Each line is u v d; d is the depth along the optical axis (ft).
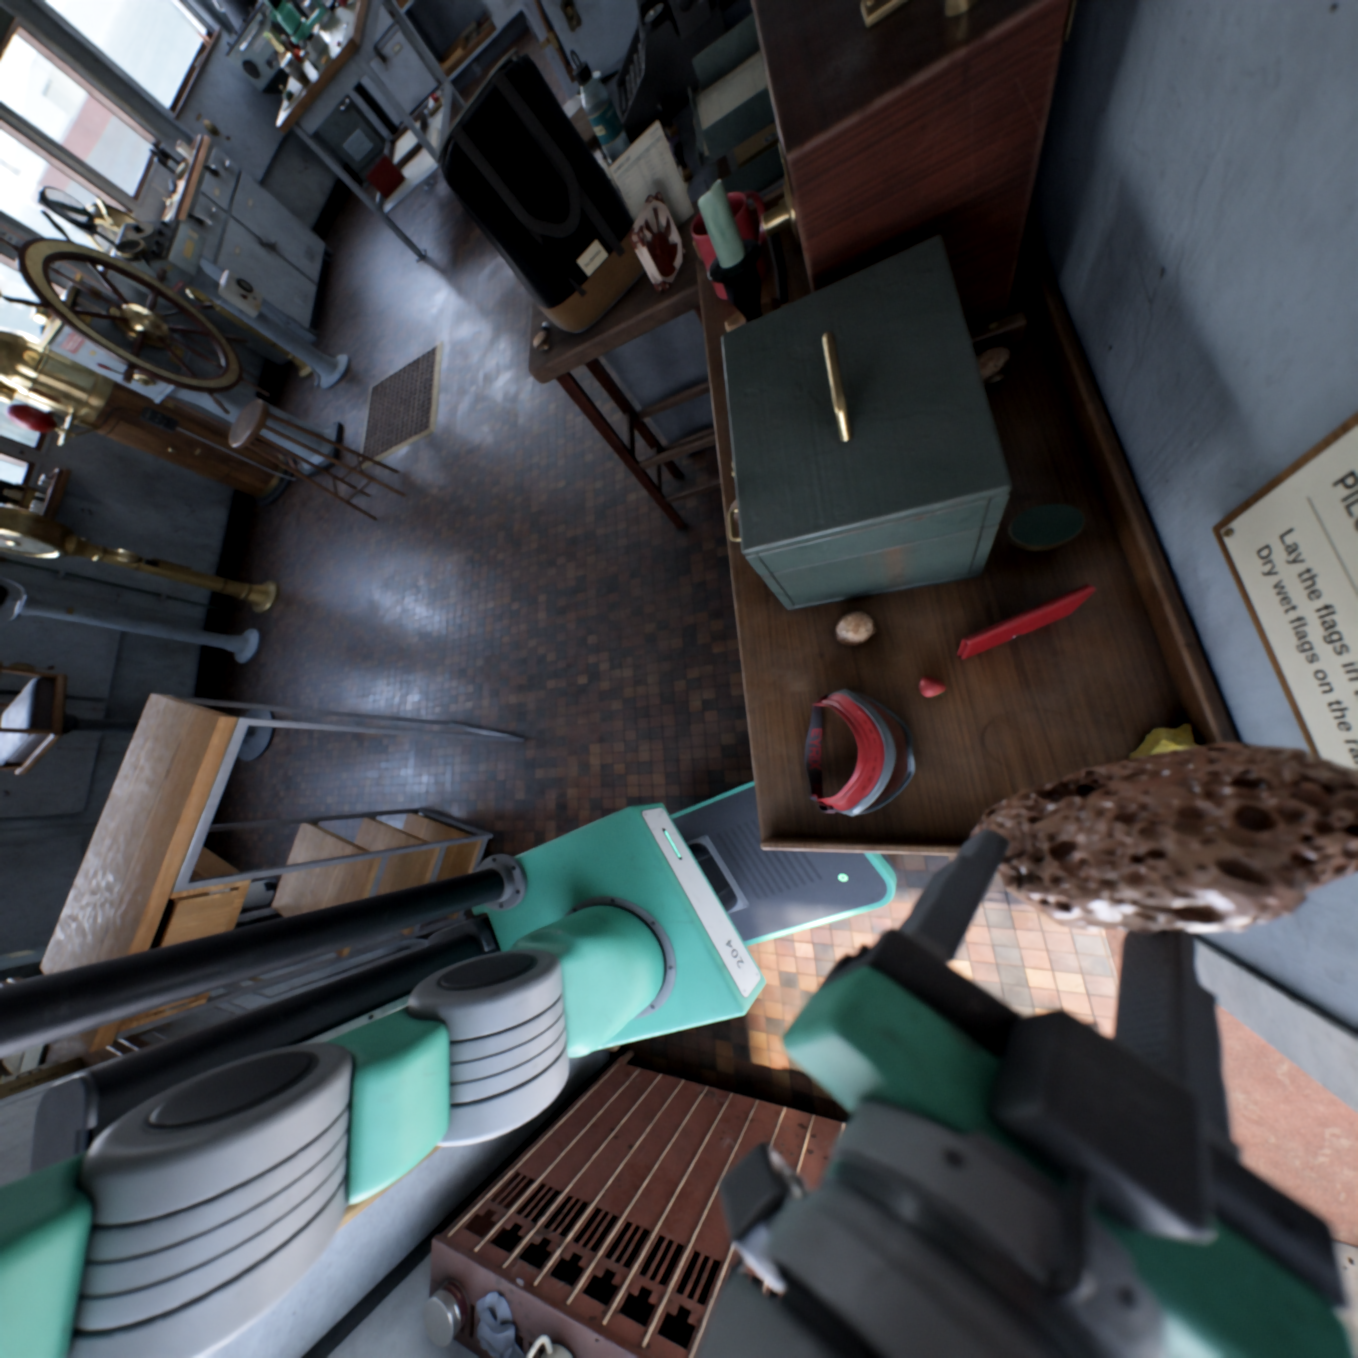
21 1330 0.574
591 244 3.101
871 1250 0.299
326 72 8.311
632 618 6.095
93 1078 1.046
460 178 2.733
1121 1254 0.311
